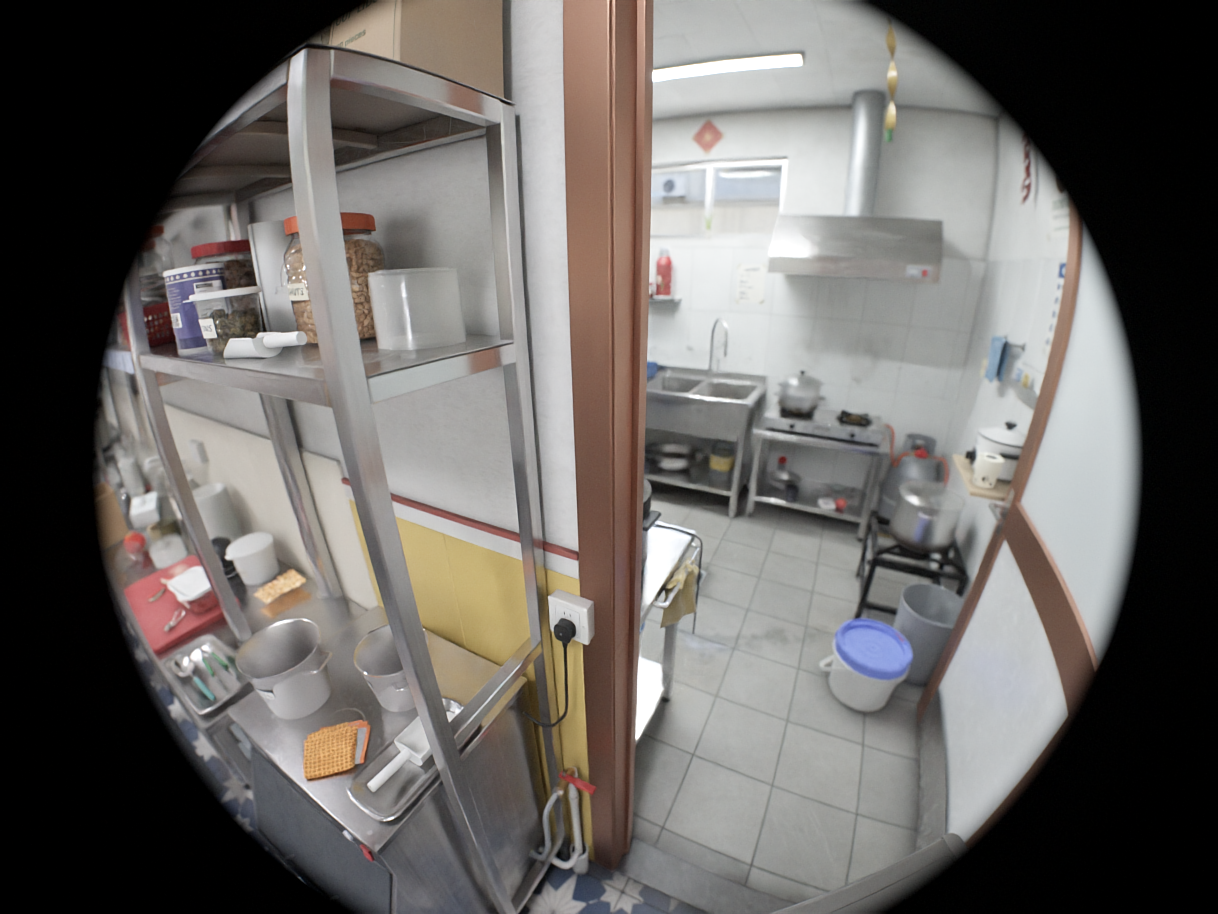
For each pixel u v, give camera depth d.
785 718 1.758
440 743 0.656
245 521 1.557
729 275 3.207
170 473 0.865
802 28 1.621
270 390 0.506
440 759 0.677
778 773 1.542
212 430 1.425
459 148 0.630
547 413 0.733
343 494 1.115
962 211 2.434
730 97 2.551
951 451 2.712
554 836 1.196
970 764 1.117
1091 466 0.882
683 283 3.375
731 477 3.387
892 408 3.027
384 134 0.627
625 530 0.800
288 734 0.818
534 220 0.621
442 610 1.092
